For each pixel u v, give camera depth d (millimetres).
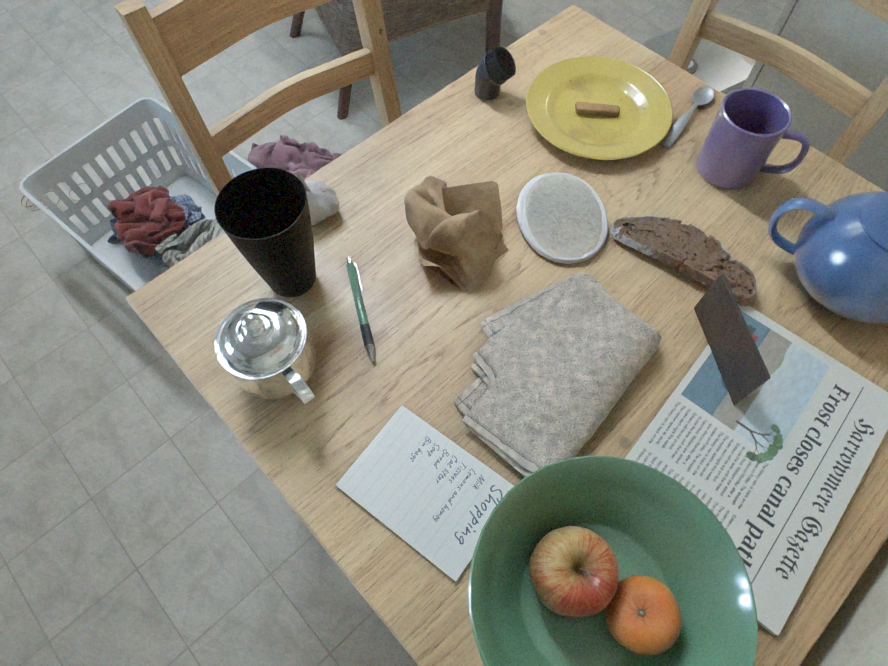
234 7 834
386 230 751
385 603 550
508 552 536
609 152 788
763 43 1020
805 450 607
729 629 488
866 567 562
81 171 1516
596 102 848
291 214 665
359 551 572
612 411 636
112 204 1538
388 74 1039
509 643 501
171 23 780
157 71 797
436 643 534
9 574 1253
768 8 2125
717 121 727
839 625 571
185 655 1181
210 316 694
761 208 763
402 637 537
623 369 623
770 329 673
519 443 602
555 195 755
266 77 1970
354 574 562
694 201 769
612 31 930
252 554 1270
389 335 681
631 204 768
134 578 1249
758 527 572
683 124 821
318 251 736
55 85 1962
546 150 813
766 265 722
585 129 823
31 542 1284
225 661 1176
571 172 794
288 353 579
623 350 627
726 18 1034
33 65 2010
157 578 1248
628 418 632
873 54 1077
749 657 462
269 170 616
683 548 535
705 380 644
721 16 1037
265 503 1320
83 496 1330
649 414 634
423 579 559
